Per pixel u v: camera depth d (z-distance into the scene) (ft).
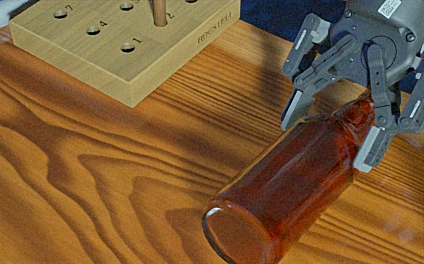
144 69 2.392
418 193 2.178
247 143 2.318
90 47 2.469
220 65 2.578
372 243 2.053
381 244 2.051
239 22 2.748
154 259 2.015
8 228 2.087
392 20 1.963
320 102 2.448
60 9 2.616
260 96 2.468
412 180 2.213
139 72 2.382
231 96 2.468
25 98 2.460
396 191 2.183
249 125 2.373
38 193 2.176
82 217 2.115
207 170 2.240
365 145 2.007
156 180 2.212
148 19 2.576
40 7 2.624
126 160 2.268
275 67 2.571
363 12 2.007
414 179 2.216
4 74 2.544
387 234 2.075
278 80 2.524
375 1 1.974
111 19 2.576
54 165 2.253
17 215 2.120
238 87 2.499
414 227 2.092
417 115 1.942
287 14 2.782
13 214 2.122
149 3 2.641
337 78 2.185
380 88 1.991
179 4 2.637
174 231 2.081
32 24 2.556
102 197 2.166
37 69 2.562
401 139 2.331
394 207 2.142
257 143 2.318
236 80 2.524
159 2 2.480
